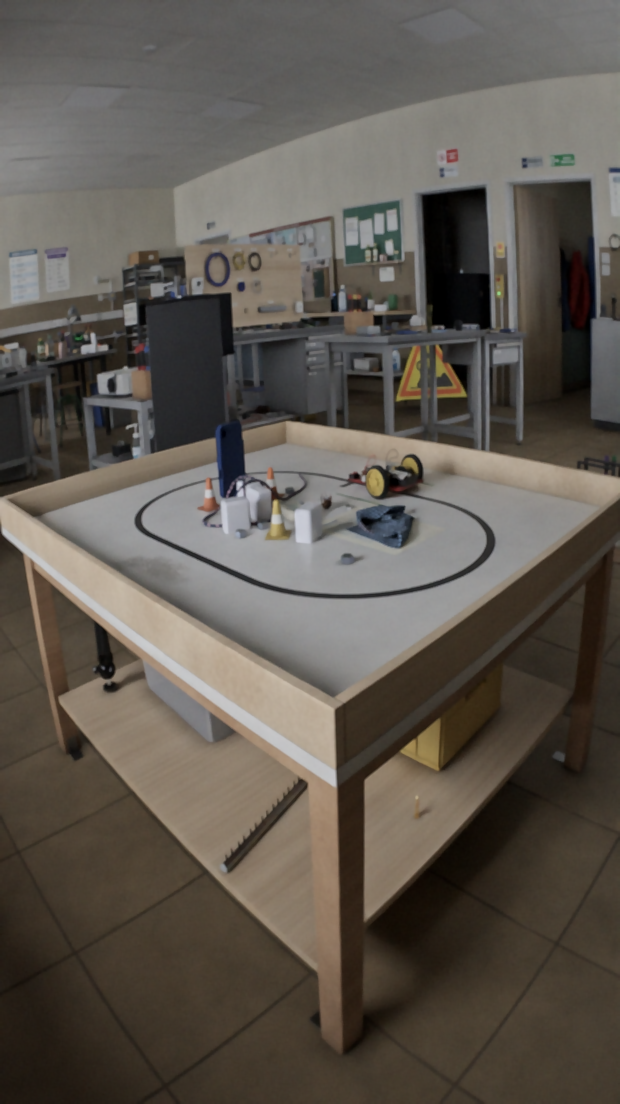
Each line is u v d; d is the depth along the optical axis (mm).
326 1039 847
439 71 5238
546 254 6378
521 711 1361
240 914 1113
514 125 5511
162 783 1223
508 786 1384
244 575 1075
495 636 804
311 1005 920
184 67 4852
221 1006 921
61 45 3827
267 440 2012
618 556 2567
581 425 5420
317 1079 789
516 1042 799
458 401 6842
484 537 1170
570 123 5046
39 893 1135
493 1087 734
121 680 1597
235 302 4972
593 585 1277
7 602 2529
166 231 10254
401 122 6531
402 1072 787
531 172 5534
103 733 1382
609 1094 664
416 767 1229
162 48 4348
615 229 5033
